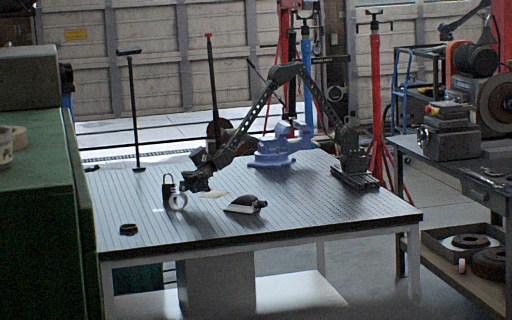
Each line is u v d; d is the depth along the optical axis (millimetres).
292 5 7500
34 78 1686
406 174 7319
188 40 8946
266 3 9051
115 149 8976
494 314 3951
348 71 9303
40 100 1696
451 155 4277
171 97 9015
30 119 1591
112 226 3304
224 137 7334
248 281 3951
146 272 4629
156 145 9060
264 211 3388
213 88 6561
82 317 1139
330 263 5312
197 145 8946
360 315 175
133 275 4616
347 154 3718
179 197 3659
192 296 3906
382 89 9500
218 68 9066
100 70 8808
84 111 8848
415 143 4728
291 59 7782
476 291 4162
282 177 3895
